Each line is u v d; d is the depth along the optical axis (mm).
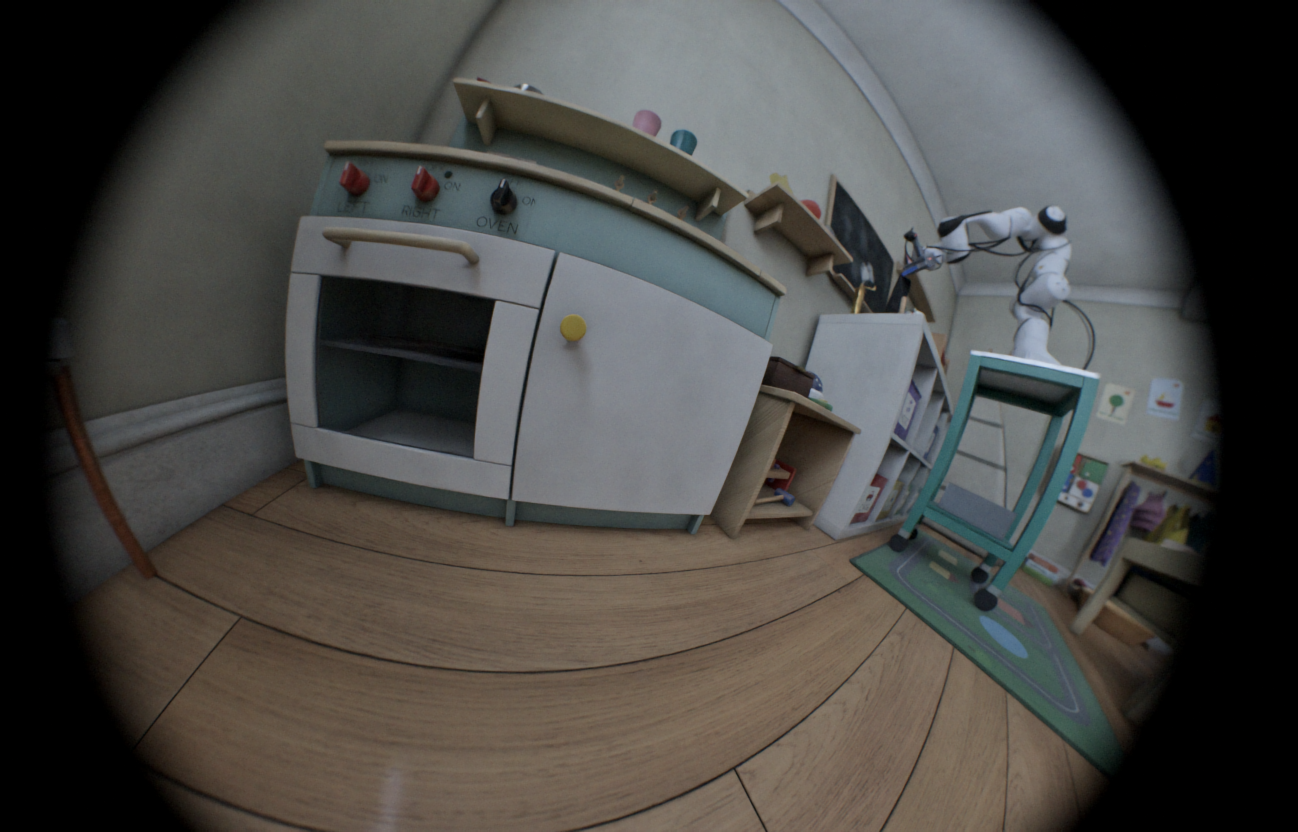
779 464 753
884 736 117
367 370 354
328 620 126
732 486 560
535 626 232
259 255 121
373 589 183
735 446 438
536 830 61
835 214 659
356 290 265
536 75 298
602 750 128
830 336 737
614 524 463
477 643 188
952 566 548
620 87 362
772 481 728
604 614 276
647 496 417
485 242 226
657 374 348
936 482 520
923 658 210
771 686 202
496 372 285
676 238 300
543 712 148
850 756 108
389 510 297
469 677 154
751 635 278
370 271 189
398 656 139
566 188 238
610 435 359
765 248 655
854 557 536
